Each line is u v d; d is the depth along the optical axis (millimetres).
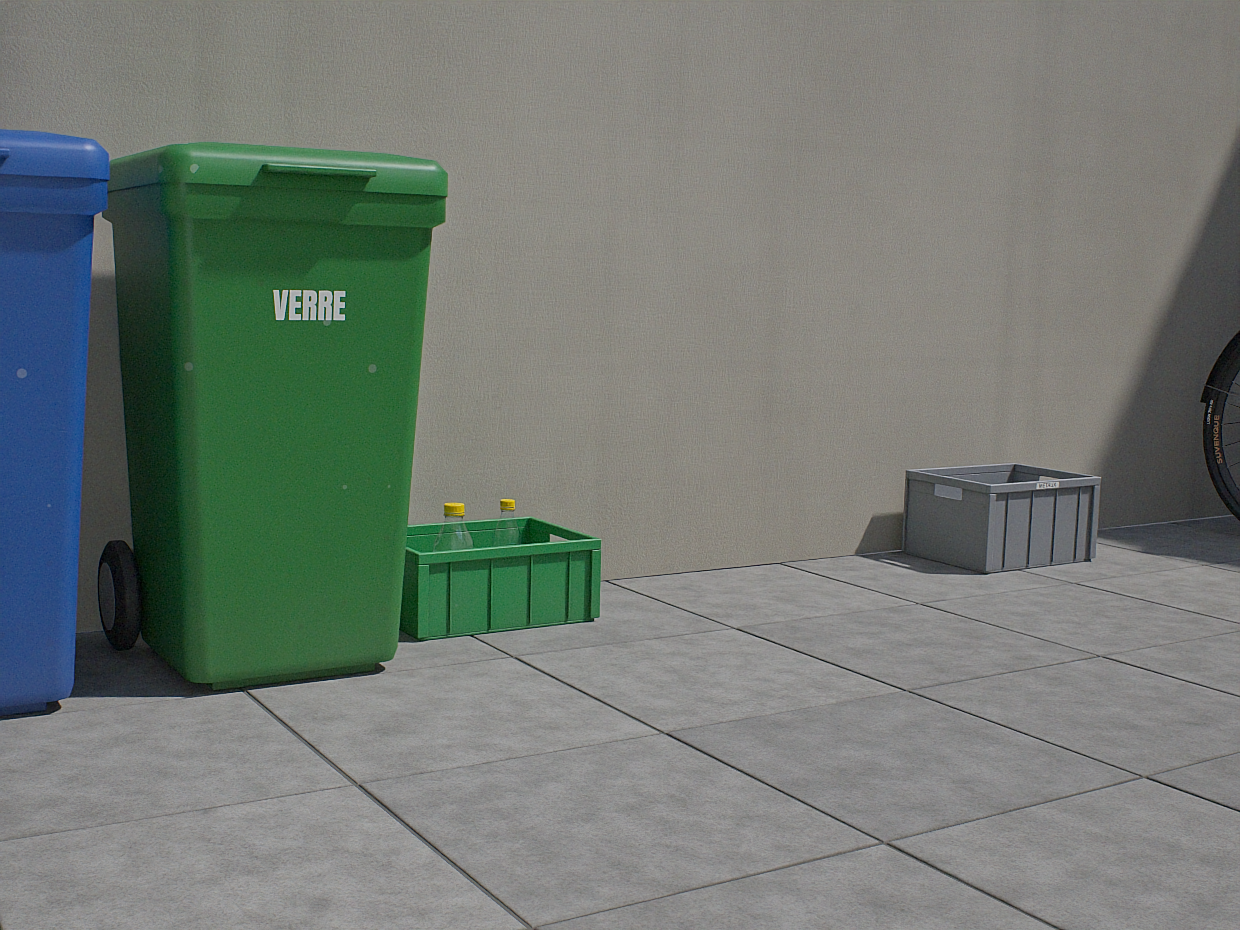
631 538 3361
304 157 2252
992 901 1635
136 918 1530
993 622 3012
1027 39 3841
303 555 2387
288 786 1947
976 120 3777
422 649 2680
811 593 3252
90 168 2077
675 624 2928
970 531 3556
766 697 2431
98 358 2684
